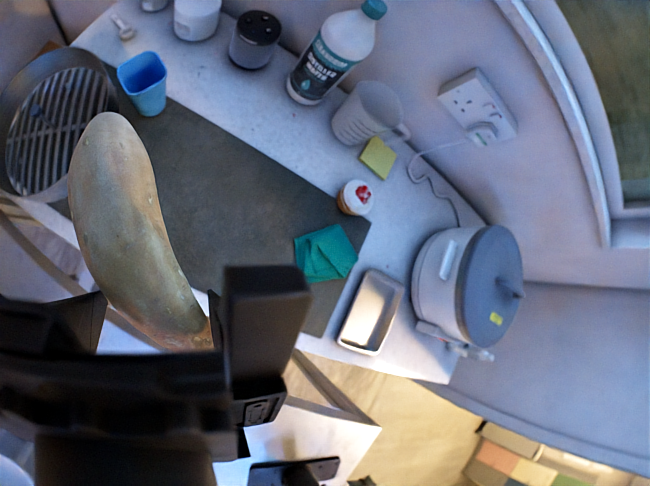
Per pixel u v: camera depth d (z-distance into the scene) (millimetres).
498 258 460
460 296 436
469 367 1094
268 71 431
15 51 295
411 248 585
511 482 1740
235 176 404
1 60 253
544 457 1840
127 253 109
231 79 399
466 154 550
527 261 879
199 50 368
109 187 104
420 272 539
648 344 433
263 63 402
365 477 1592
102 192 102
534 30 218
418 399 1834
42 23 336
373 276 530
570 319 793
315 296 467
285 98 448
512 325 1020
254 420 97
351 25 277
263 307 56
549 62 238
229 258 398
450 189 662
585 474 1180
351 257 483
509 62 297
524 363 879
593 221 481
